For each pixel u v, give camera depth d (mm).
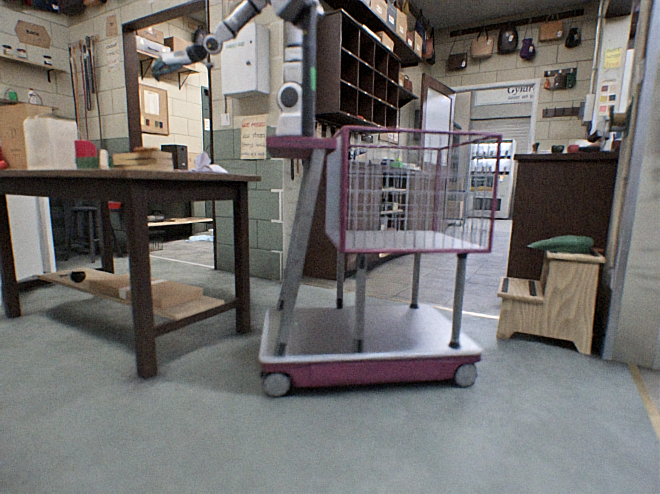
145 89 4529
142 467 952
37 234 2439
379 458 1004
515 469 973
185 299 1653
